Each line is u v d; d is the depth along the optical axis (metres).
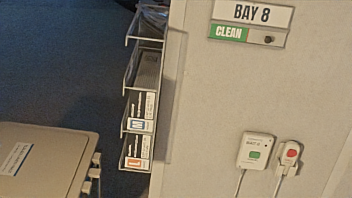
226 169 1.170
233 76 1.002
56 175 1.344
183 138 1.114
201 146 1.127
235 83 1.013
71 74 3.863
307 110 1.047
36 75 3.759
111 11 5.753
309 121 1.065
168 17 0.988
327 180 1.175
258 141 1.080
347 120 1.057
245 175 1.179
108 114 3.310
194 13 0.917
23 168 1.354
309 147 1.112
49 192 1.270
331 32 0.927
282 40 0.933
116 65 4.165
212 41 0.940
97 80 3.818
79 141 1.527
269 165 1.154
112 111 3.359
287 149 1.079
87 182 1.352
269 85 1.012
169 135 1.111
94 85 3.723
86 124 3.142
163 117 1.076
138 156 1.032
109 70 4.041
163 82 1.018
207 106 1.054
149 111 0.955
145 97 0.934
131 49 4.594
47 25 4.952
